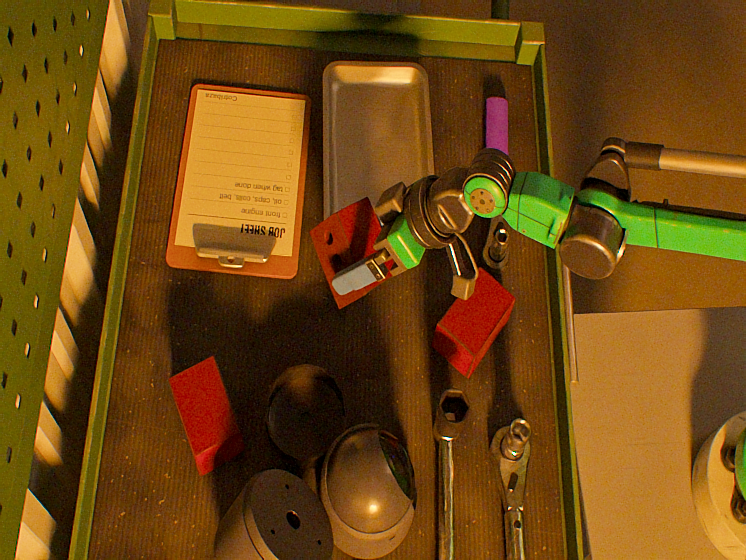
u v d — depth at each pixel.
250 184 1.006
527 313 0.970
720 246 0.716
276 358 0.931
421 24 1.088
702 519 0.962
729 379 1.038
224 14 1.083
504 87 1.088
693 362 1.044
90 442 0.849
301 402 0.901
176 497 0.868
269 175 1.012
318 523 0.800
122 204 0.951
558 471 0.903
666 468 0.991
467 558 0.863
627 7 2.325
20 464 0.722
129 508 0.861
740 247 0.706
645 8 2.327
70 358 0.971
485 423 0.918
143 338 0.930
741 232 0.695
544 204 0.747
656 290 2.002
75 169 0.844
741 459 0.901
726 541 0.935
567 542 0.872
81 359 1.015
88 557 0.841
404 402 0.921
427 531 0.870
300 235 0.988
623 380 1.029
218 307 0.950
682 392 1.028
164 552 0.847
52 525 0.886
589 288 1.993
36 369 0.753
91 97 0.890
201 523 0.860
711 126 2.191
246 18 1.087
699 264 2.035
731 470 0.945
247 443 0.894
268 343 0.937
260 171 1.013
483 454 0.905
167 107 1.046
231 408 0.853
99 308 1.057
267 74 1.073
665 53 2.272
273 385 0.877
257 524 0.749
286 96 1.058
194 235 0.971
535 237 0.772
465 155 1.046
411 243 0.816
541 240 0.771
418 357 0.942
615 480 0.982
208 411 0.850
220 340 0.935
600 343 1.046
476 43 1.115
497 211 0.766
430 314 0.962
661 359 1.043
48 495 0.933
